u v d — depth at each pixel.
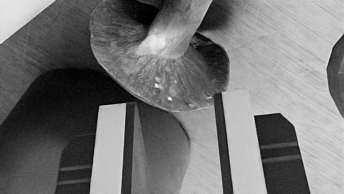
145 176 0.177
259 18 0.236
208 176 0.306
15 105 0.290
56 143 0.263
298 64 0.244
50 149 0.261
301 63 0.243
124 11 0.238
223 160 0.153
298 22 0.232
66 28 0.270
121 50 0.223
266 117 0.170
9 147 0.266
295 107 0.259
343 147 0.266
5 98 0.314
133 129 0.164
